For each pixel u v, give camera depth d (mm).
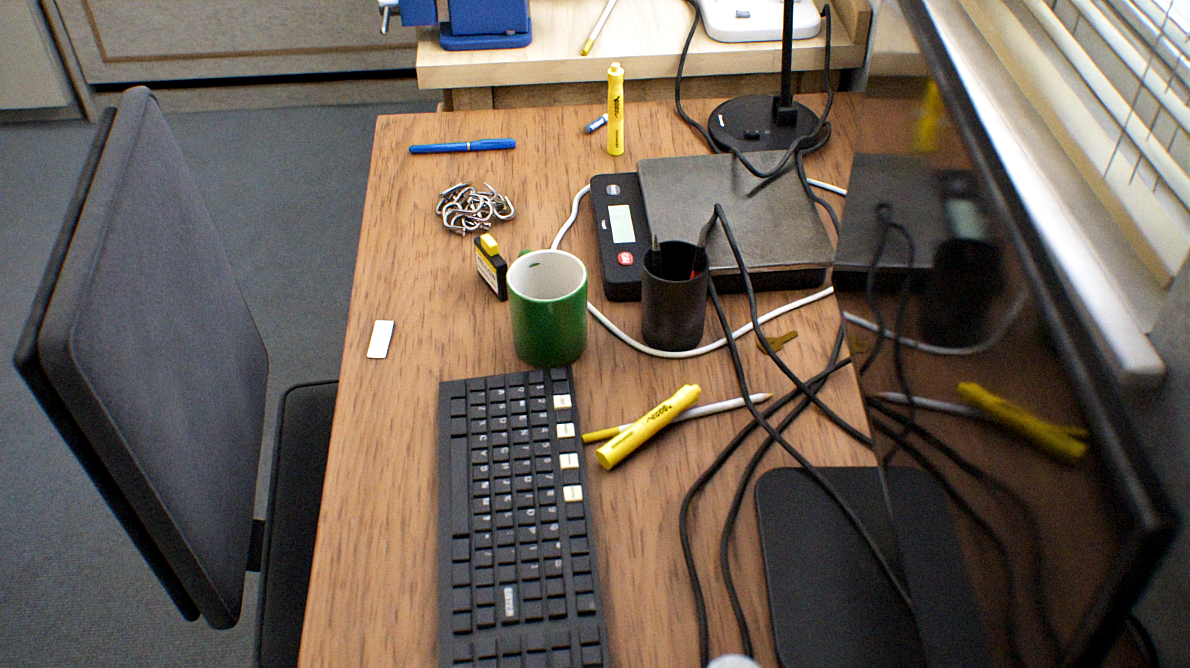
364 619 896
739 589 911
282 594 1239
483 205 1267
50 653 1707
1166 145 996
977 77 1114
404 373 1108
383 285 1212
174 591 1095
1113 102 920
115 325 935
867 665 842
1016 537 575
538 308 1048
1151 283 870
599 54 1470
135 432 941
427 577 925
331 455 1028
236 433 1182
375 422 1058
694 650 869
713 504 977
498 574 902
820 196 1322
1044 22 1014
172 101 2879
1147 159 843
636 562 933
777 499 963
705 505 977
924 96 730
